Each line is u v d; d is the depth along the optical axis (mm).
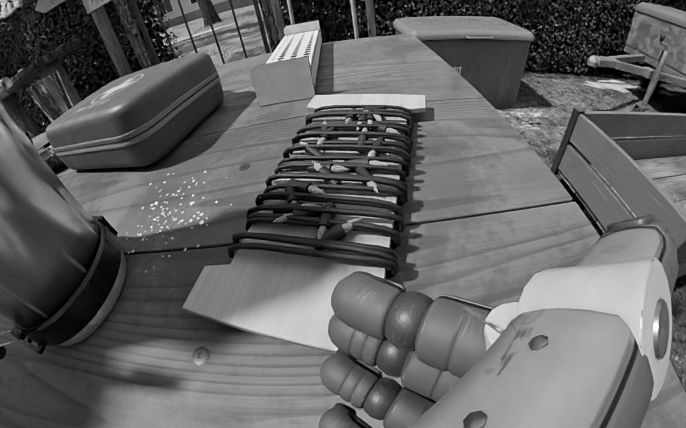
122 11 1566
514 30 1336
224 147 290
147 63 1916
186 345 142
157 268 185
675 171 721
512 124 1592
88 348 140
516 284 143
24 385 117
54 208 123
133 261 192
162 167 285
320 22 1989
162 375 129
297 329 127
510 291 141
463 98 304
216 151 287
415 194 204
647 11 1253
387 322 58
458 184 205
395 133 215
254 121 323
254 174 247
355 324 63
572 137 718
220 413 115
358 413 111
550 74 2159
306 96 343
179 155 297
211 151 289
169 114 277
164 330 149
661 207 423
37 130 1716
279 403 117
